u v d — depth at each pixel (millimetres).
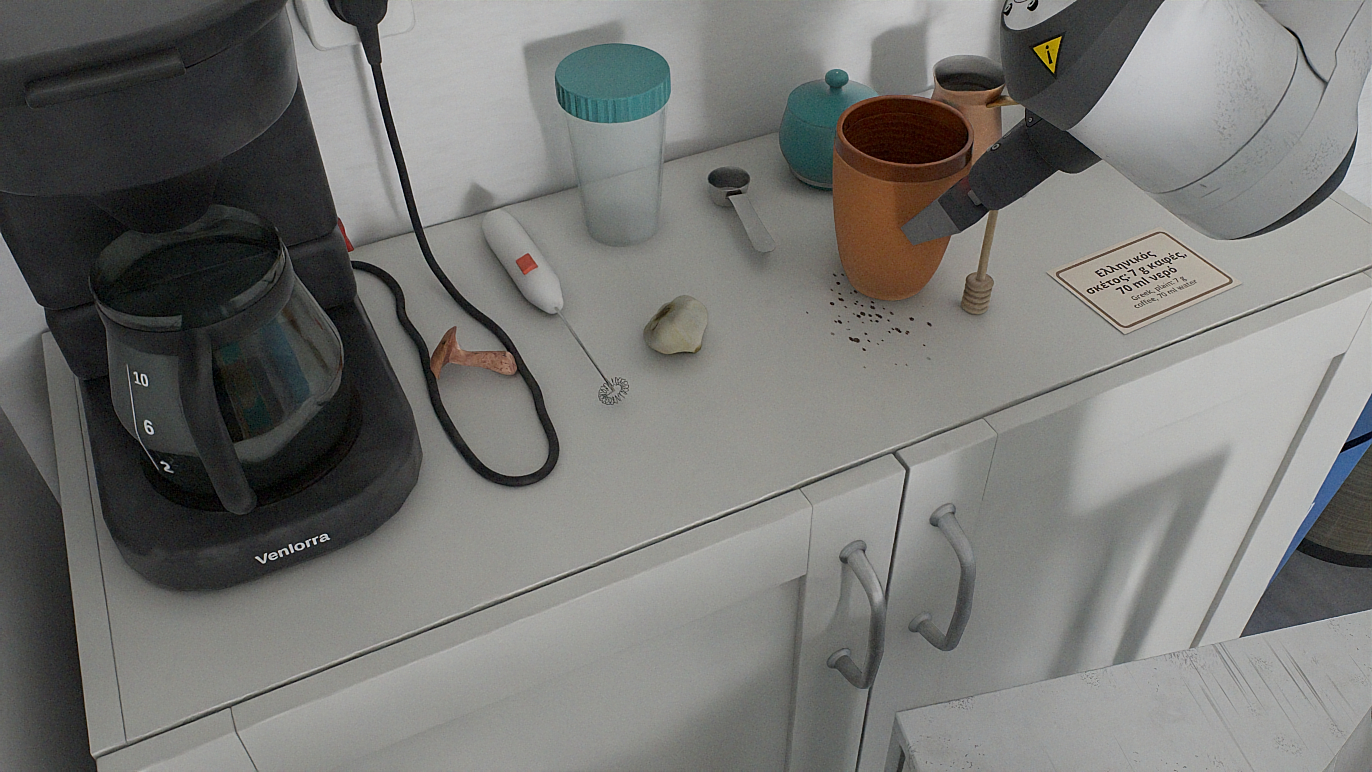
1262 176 538
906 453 765
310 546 687
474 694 698
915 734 762
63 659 822
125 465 709
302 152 727
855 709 947
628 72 851
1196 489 992
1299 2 551
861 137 852
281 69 549
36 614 794
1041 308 867
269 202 738
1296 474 1047
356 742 676
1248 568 1143
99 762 611
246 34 504
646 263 913
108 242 705
